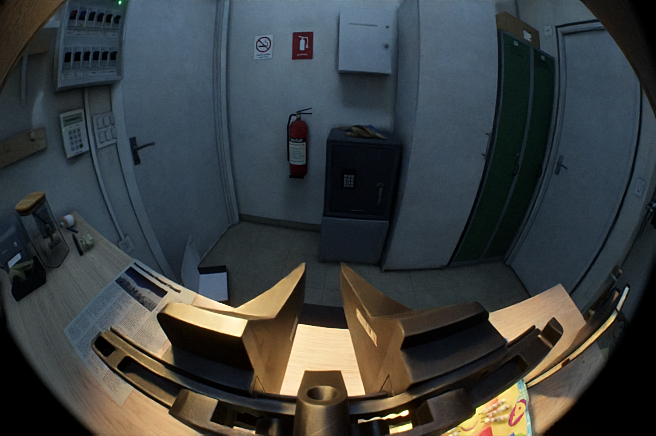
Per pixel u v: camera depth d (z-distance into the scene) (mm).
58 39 184
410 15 926
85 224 341
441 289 1106
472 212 1127
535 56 695
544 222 833
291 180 1725
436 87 901
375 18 1102
